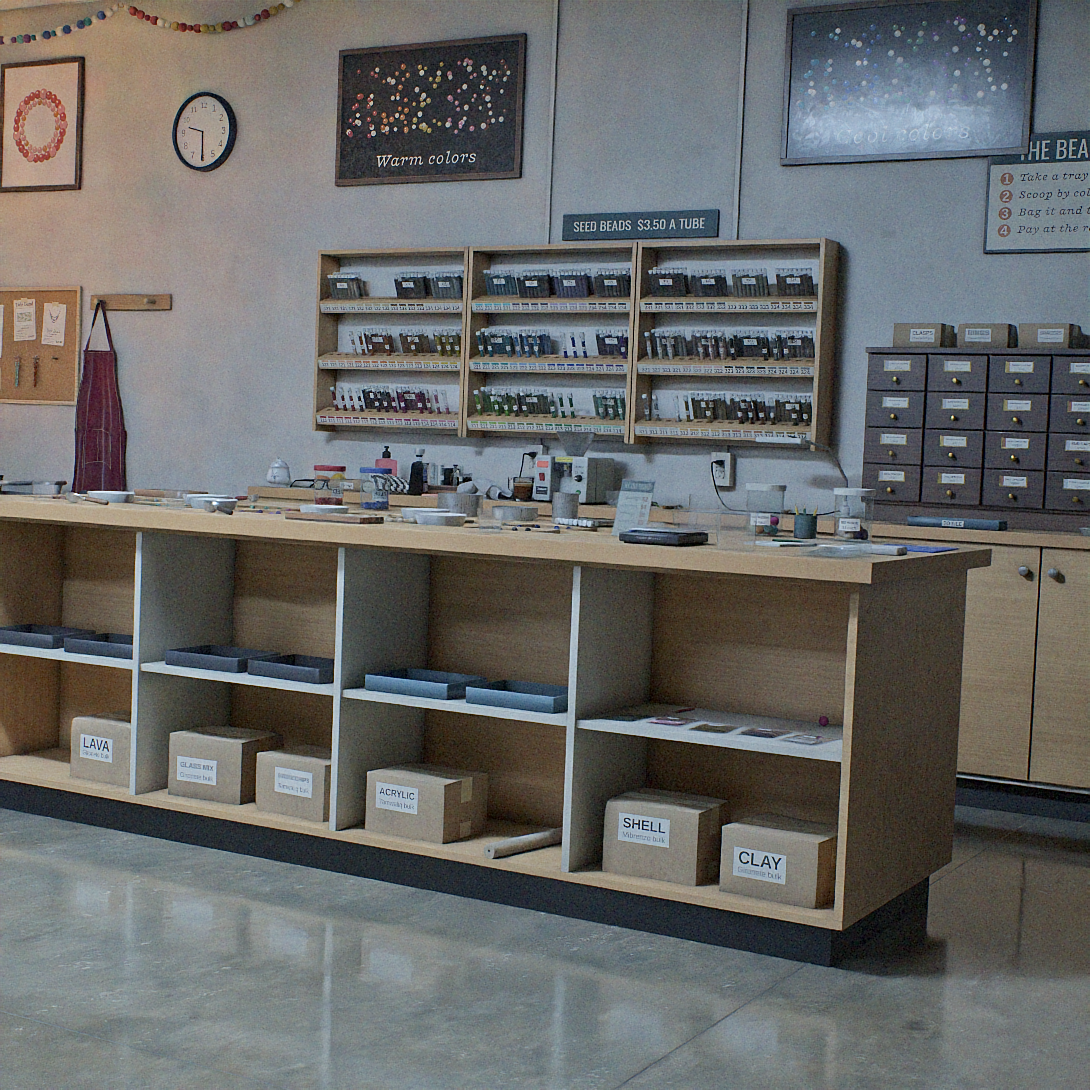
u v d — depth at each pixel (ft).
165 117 25.781
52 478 27.123
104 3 26.302
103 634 16.756
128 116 26.135
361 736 14.876
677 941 13.191
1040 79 19.505
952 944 13.409
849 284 20.672
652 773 14.592
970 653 18.466
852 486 20.729
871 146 20.435
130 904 13.605
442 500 16.640
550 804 15.086
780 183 21.062
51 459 27.121
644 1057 10.661
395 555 15.145
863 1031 11.304
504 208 22.971
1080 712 17.921
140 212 26.075
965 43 19.855
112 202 26.343
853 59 20.511
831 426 20.836
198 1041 10.628
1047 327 18.969
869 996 12.039
